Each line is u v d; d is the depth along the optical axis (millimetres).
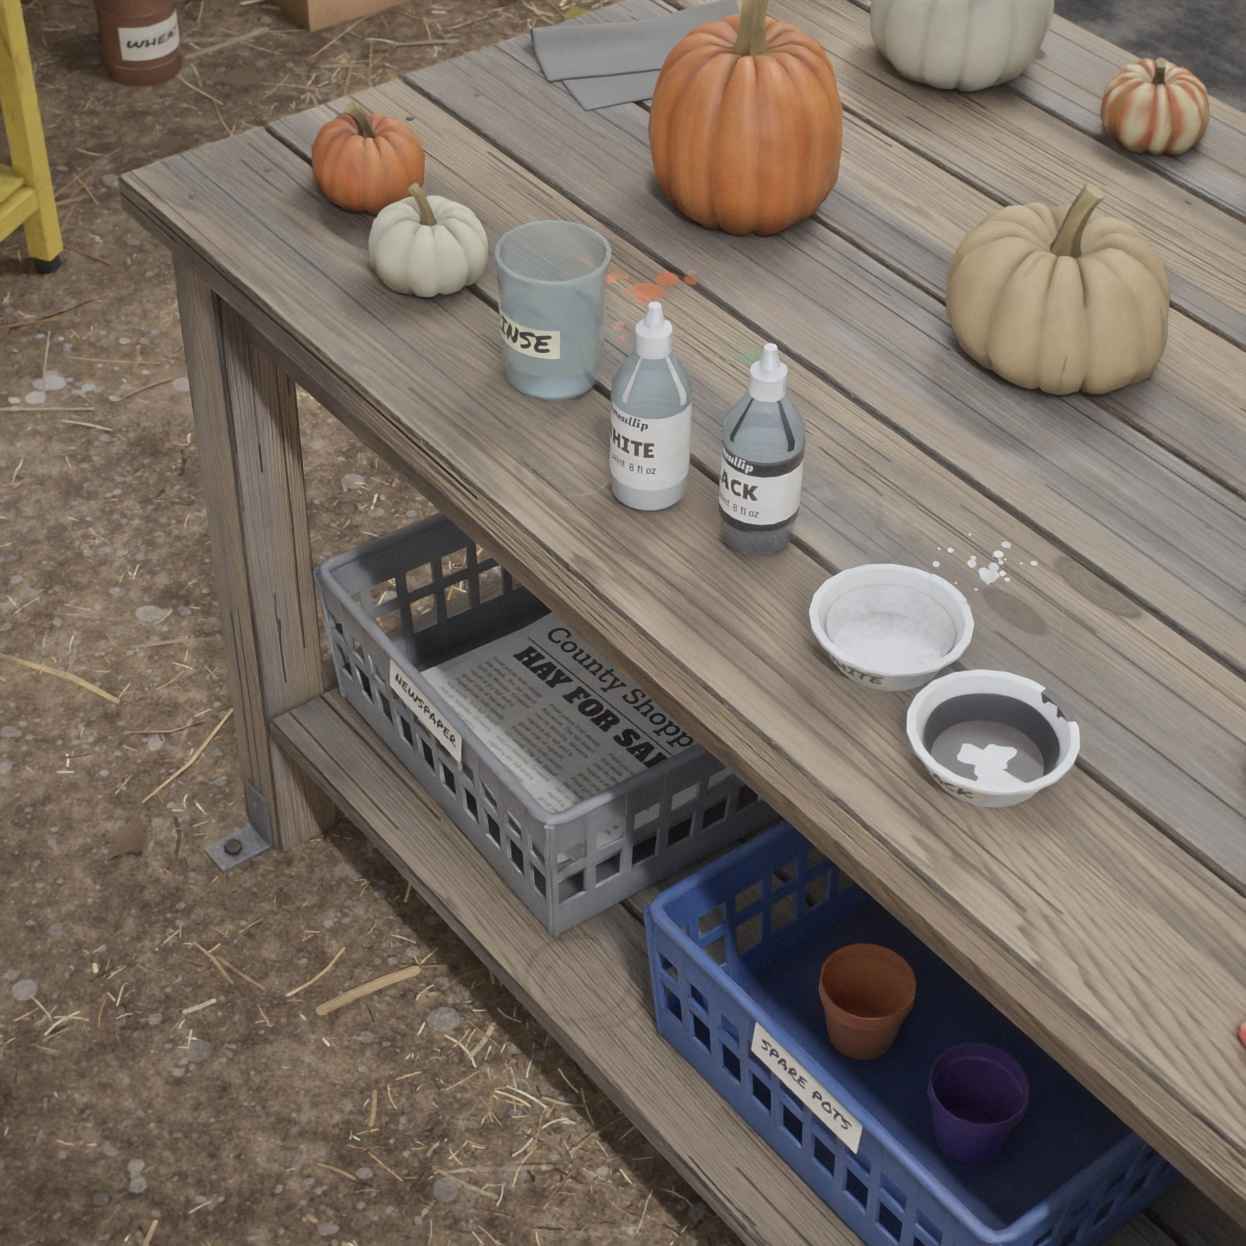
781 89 1705
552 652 2183
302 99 3453
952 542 1512
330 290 1718
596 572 1480
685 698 1427
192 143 3337
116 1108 2060
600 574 1478
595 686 2149
